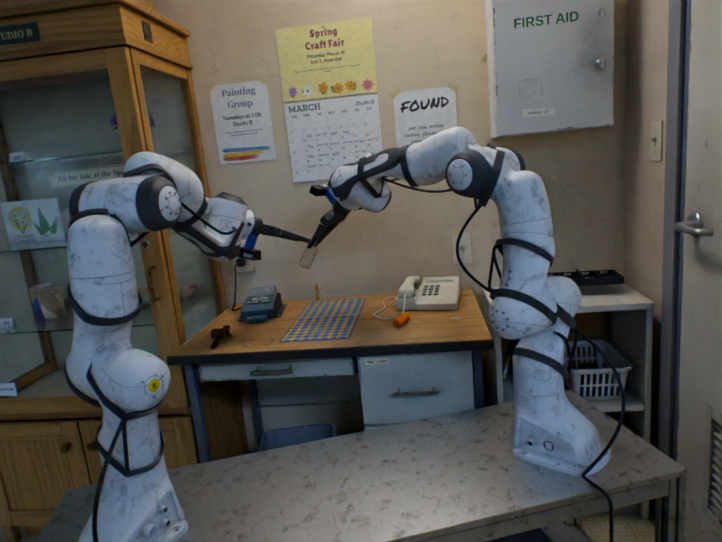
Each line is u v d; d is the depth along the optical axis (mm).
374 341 1414
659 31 1446
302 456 1236
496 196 1109
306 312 1756
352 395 1981
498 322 1070
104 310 904
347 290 1947
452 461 1159
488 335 1377
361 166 1331
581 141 1752
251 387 2008
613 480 1043
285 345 1450
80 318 903
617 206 1784
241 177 1897
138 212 943
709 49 1211
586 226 1809
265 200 1906
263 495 1101
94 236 891
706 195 1268
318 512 1030
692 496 1447
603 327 1857
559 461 1106
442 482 1088
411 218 1865
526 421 1143
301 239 1572
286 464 1209
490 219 1837
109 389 887
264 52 1796
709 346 1303
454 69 1745
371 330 1509
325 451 1249
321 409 2062
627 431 1212
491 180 1078
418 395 1427
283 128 1844
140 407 897
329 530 976
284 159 1867
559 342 1128
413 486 1084
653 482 1044
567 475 1072
